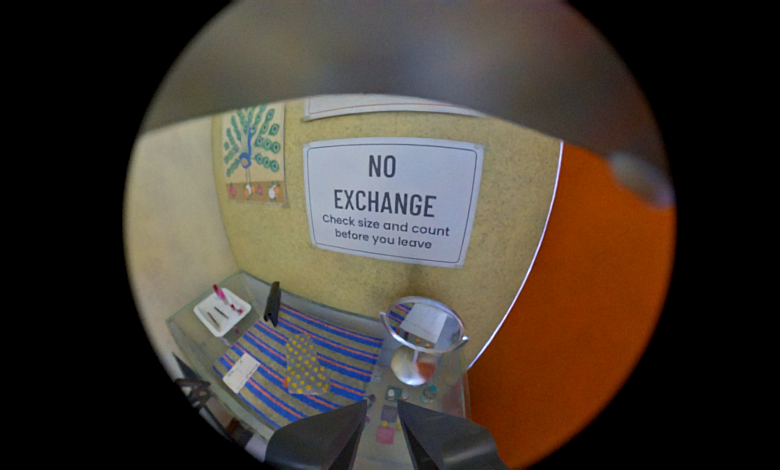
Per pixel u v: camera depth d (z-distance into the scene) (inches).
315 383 9.68
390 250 15.40
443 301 16.76
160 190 8.64
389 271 16.52
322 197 14.83
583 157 7.33
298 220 16.56
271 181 15.36
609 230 5.35
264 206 17.01
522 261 13.70
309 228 16.32
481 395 14.19
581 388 3.59
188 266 13.50
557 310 8.64
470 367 20.85
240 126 13.72
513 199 12.12
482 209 12.92
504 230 13.11
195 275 14.61
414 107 11.00
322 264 17.98
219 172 17.13
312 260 18.11
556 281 9.63
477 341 18.53
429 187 12.91
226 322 12.50
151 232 7.58
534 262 13.18
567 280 8.44
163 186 9.04
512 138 10.55
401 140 12.05
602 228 5.92
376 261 16.38
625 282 3.71
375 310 19.02
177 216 11.80
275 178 15.13
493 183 12.06
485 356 17.65
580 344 5.38
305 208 15.87
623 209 4.37
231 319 13.25
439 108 10.72
